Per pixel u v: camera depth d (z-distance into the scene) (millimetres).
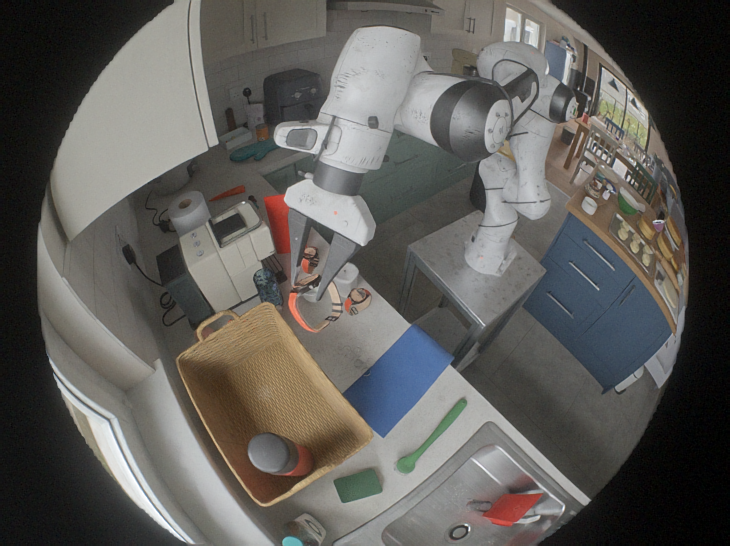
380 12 1575
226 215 752
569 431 1335
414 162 2070
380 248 2228
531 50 368
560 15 1616
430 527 590
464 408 678
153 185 1119
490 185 814
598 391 1472
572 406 1442
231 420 633
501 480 656
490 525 564
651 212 1336
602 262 1203
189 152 407
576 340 1549
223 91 1403
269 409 662
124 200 954
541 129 591
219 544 297
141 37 187
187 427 469
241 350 763
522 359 1683
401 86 284
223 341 644
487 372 1641
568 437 1310
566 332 1604
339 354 771
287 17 1034
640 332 1071
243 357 733
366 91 276
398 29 245
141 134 323
